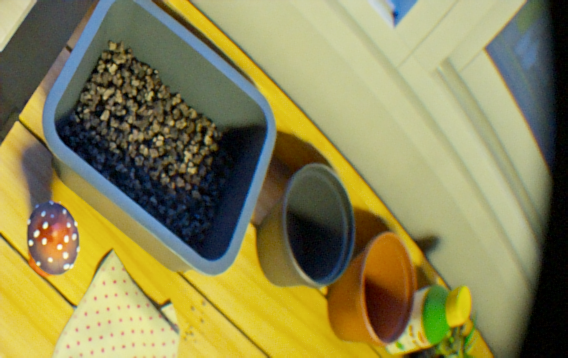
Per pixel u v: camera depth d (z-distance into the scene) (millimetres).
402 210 468
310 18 441
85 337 486
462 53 343
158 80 535
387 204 486
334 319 474
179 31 489
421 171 413
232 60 517
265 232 493
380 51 403
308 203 500
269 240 477
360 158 487
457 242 405
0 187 537
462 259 408
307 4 434
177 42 495
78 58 475
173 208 524
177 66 517
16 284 504
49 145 447
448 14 311
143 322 479
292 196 504
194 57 492
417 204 441
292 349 482
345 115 473
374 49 403
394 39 381
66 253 433
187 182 520
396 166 444
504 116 319
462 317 339
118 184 519
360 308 411
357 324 423
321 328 488
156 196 510
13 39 966
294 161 533
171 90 547
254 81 510
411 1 350
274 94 505
